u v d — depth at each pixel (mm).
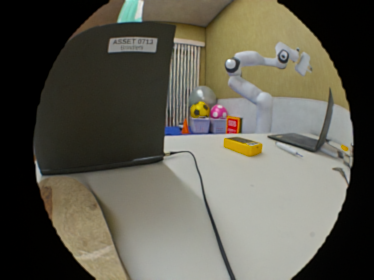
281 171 239
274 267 62
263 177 221
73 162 179
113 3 912
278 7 613
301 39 652
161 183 202
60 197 91
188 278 67
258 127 814
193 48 2818
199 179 219
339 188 122
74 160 179
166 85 205
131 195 166
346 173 152
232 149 374
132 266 70
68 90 125
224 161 296
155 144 250
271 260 71
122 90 176
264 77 1347
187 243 102
